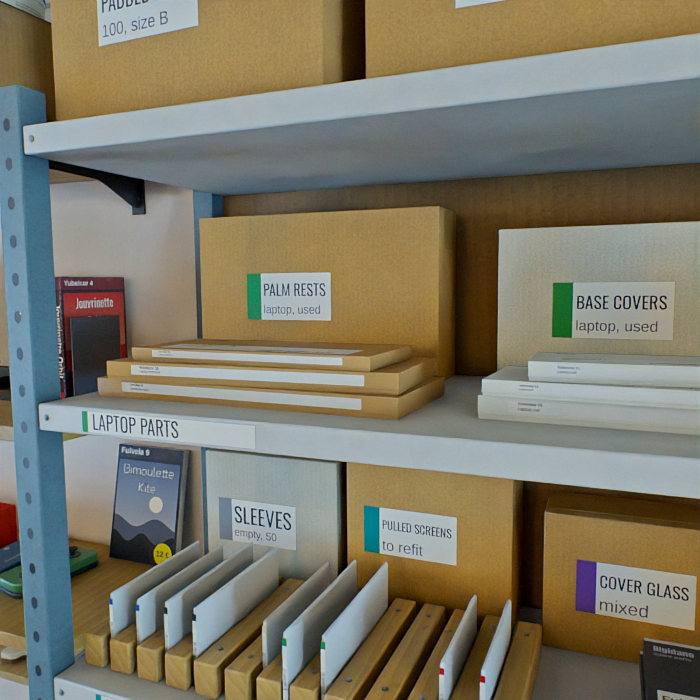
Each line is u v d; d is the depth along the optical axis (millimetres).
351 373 609
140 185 1064
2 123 663
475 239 843
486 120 537
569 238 711
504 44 507
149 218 1070
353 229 806
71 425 668
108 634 735
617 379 544
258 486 898
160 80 621
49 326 695
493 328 845
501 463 501
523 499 851
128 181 1046
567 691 681
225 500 920
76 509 1193
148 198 1067
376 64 545
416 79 498
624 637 731
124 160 694
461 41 518
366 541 842
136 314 1099
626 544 720
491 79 477
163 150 645
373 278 802
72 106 670
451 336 842
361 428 552
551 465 487
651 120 541
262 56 573
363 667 664
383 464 539
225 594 734
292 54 561
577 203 792
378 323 805
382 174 798
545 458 488
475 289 849
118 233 1097
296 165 732
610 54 446
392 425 563
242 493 909
